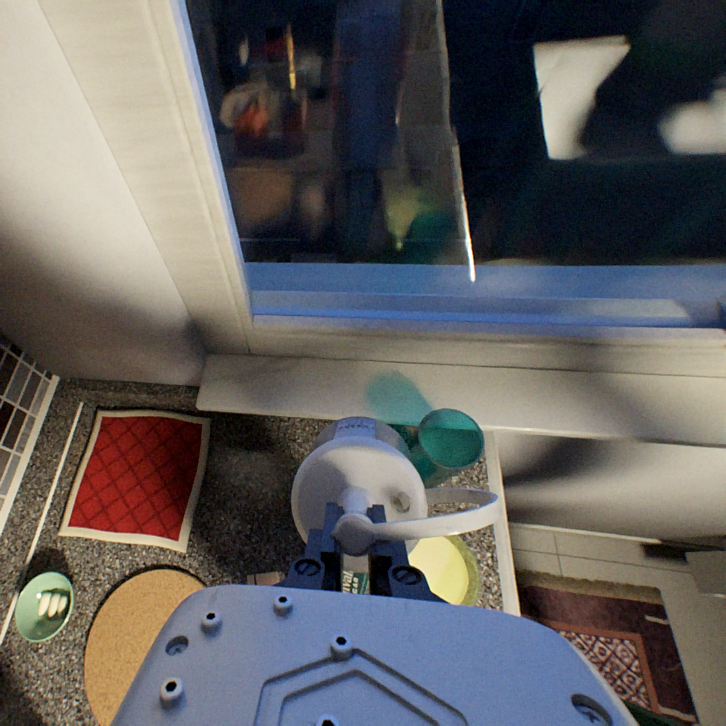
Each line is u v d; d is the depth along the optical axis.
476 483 0.511
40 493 0.554
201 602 0.103
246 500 0.538
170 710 0.076
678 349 0.408
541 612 1.171
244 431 0.582
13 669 0.484
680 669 1.088
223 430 0.586
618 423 0.427
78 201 0.286
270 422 0.583
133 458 0.579
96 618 0.490
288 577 0.131
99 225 0.305
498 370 0.469
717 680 1.076
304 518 0.200
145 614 0.485
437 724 0.070
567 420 0.434
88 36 0.219
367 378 0.486
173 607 0.484
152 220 0.334
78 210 0.294
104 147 0.275
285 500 0.532
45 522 0.559
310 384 0.492
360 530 0.146
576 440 0.571
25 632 0.473
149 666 0.087
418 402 0.465
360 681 0.079
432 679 0.077
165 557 0.519
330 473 0.198
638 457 0.600
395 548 0.152
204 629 0.093
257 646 0.088
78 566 0.527
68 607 0.500
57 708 0.461
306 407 0.480
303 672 0.081
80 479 0.571
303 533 0.200
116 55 0.225
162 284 0.383
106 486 0.565
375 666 0.082
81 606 0.505
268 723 0.071
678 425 0.419
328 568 0.141
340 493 0.196
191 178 0.292
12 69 0.212
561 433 0.432
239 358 0.521
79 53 0.227
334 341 0.470
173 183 0.298
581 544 1.238
